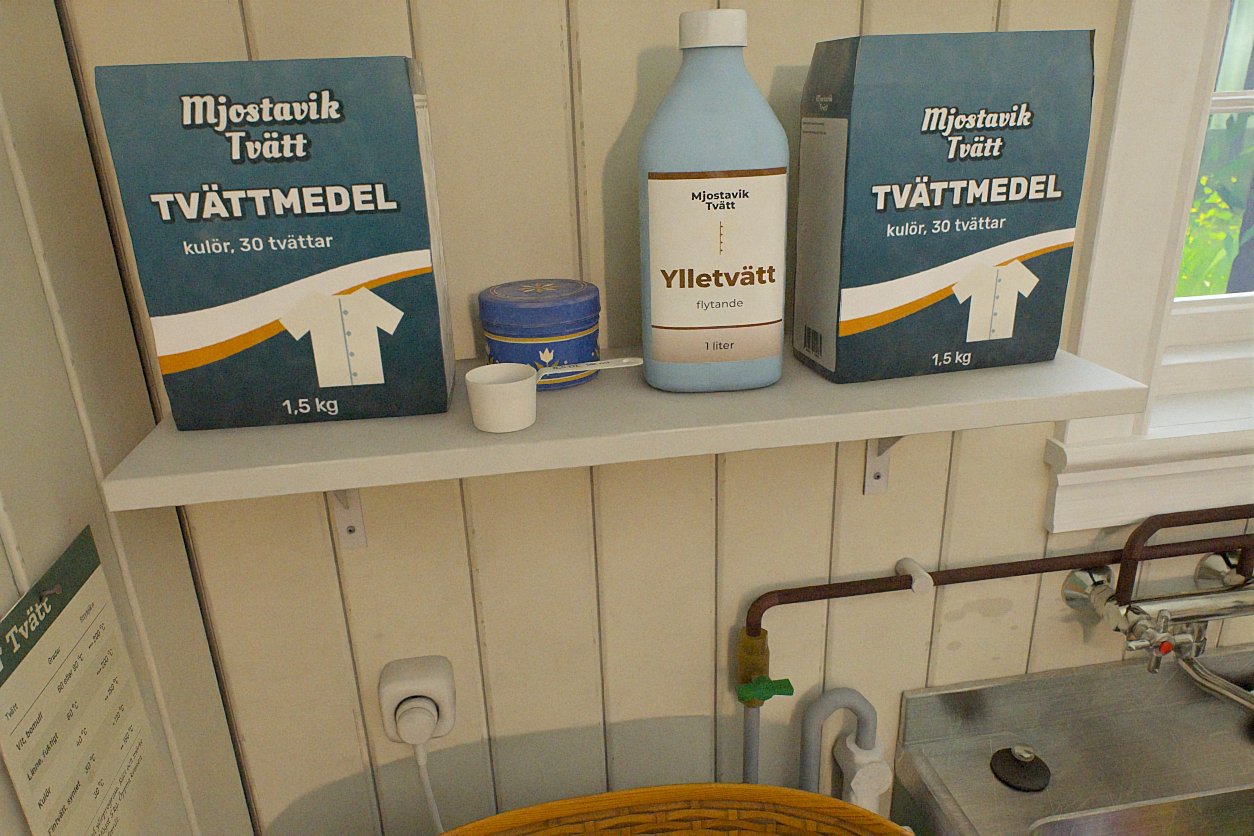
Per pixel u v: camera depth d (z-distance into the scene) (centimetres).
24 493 51.1
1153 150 76.1
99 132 64.3
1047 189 62.2
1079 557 87.9
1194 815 88.7
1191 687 99.4
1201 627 88.6
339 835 89.6
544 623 84.6
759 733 93.6
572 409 61.0
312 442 56.9
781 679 83.9
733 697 91.3
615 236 72.8
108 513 62.0
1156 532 92.7
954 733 96.1
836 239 61.0
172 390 58.5
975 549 89.7
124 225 66.6
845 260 60.6
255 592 78.8
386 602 81.2
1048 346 66.8
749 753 89.5
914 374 65.0
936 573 86.0
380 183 55.2
